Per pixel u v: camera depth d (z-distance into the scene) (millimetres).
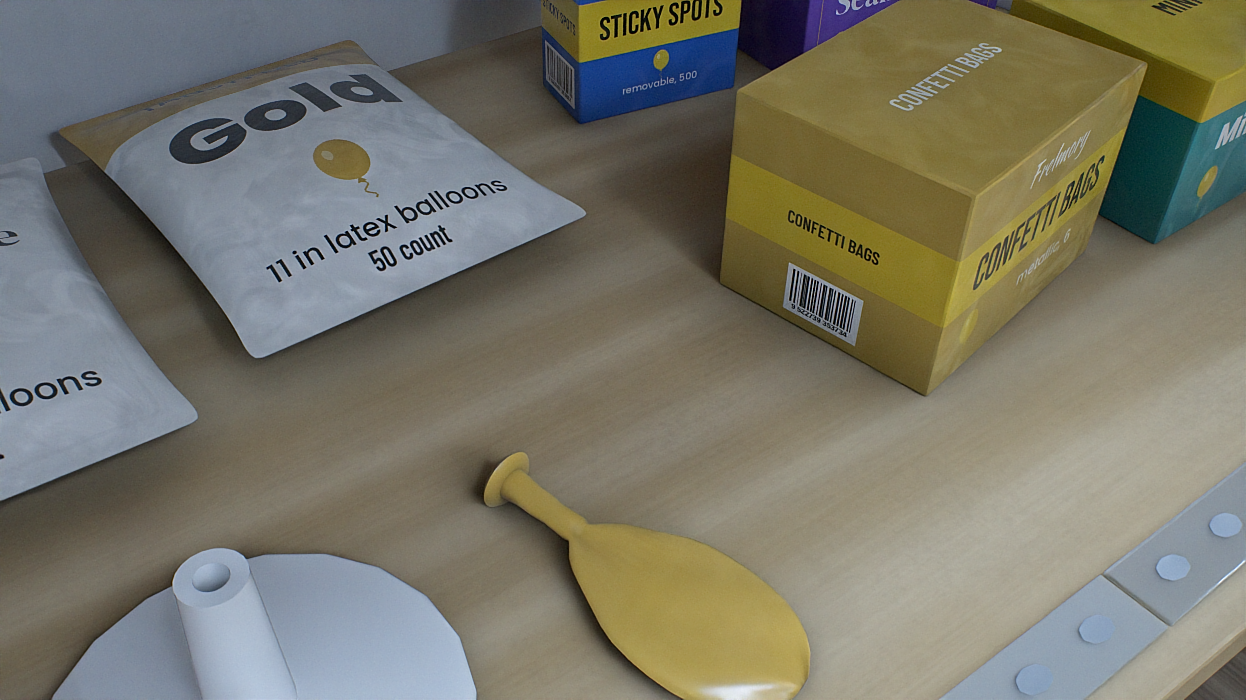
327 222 459
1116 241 521
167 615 350
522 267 499
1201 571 382
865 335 448
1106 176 485
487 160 505
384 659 338
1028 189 419
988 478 412
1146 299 490
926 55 458
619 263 503
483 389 442
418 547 384
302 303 439
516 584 373
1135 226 523
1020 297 473
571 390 442
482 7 681
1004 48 464
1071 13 512
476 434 424
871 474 412
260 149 487
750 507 400
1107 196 529
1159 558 386
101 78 572
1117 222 530
